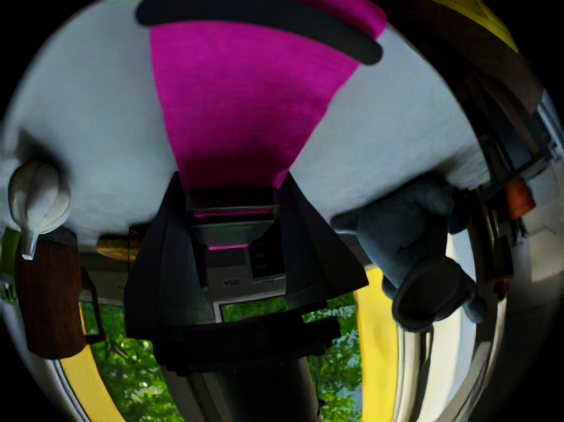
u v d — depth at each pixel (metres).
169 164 0.084
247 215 0.088
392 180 0.163
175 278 0.066
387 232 0.189
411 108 0.065
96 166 0.058
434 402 0.188
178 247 0.076
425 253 0.162
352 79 0.052
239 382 0.053
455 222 0.209
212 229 0.089
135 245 0.180
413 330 0.135
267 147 0.061
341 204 0.215
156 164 0.080
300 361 0.068
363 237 0.227
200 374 0.229
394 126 0.081
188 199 0.068
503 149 0.371
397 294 0.162
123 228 0.152
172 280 0.063
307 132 0.056
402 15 0.239
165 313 0.051
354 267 0.068
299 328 0.058
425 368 0.327
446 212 0.137
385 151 0.108
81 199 0.075
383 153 0.111
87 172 0.057
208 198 0.071
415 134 0.088
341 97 0.063
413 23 0.256
